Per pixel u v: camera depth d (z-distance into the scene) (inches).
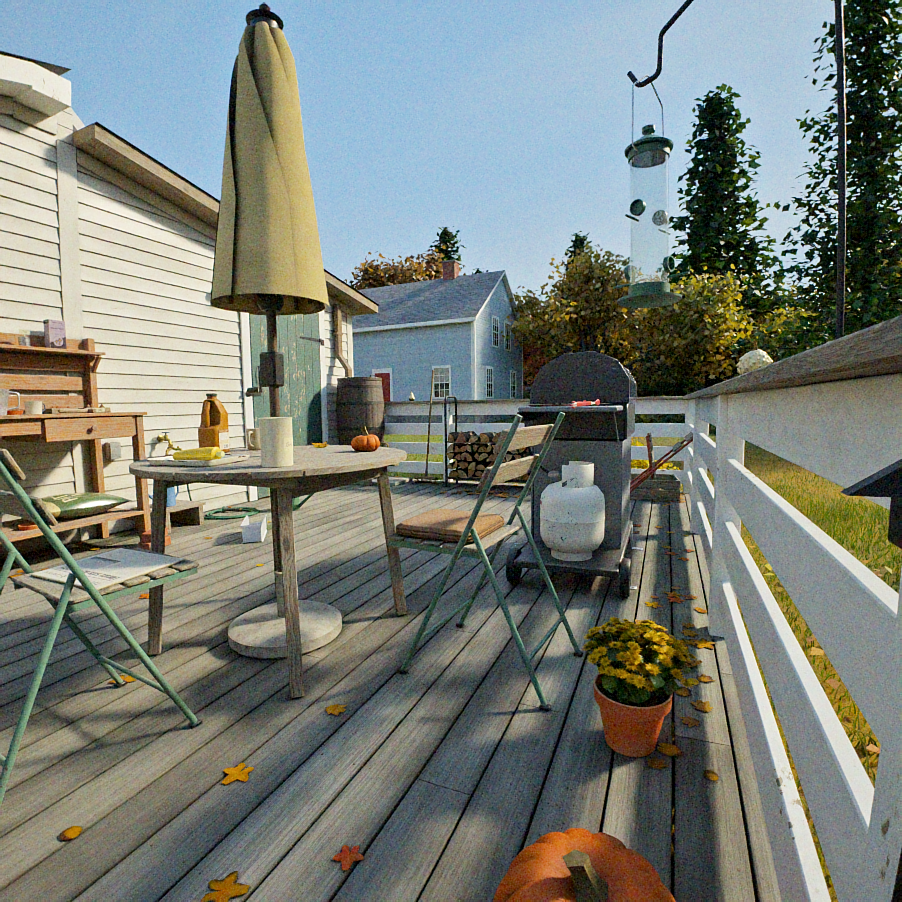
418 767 48.50
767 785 36.54
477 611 86.54
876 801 15.75
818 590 27.50
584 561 94.03
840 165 25.84
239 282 66.03
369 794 44.98
